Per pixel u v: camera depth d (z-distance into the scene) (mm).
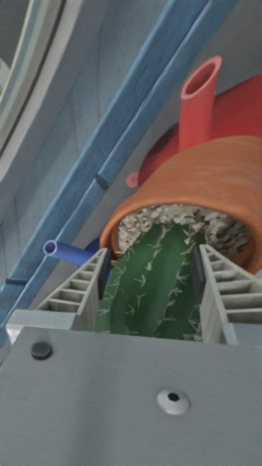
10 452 57
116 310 148
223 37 393
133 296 147
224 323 83
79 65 362
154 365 65
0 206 434
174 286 139
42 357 74
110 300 161
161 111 417
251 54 379
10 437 60
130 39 337
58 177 394
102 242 197
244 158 166
